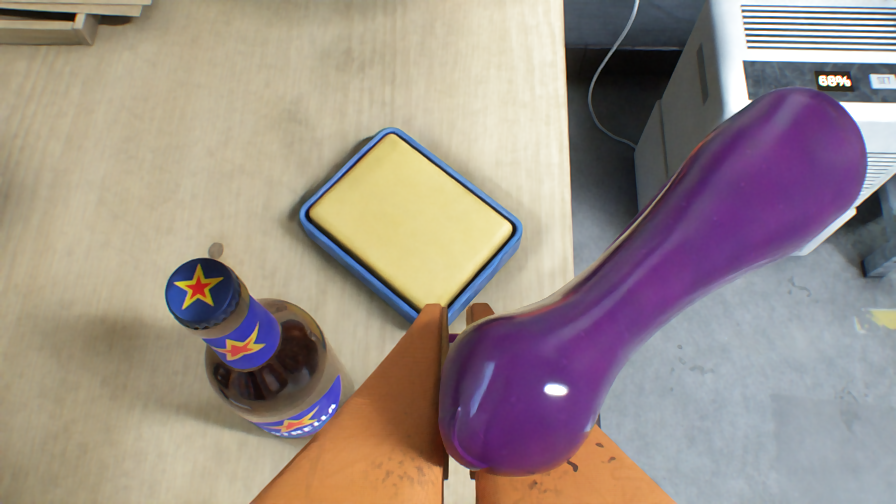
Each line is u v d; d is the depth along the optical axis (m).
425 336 0.143
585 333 0.110
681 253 0.131
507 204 0.532
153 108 0.567
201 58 0.585
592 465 0.113
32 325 0.497
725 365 1.376
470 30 0.595
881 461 1.305
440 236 0.482
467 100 0.568
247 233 0.524
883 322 1.407
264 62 0.583
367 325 0.496
